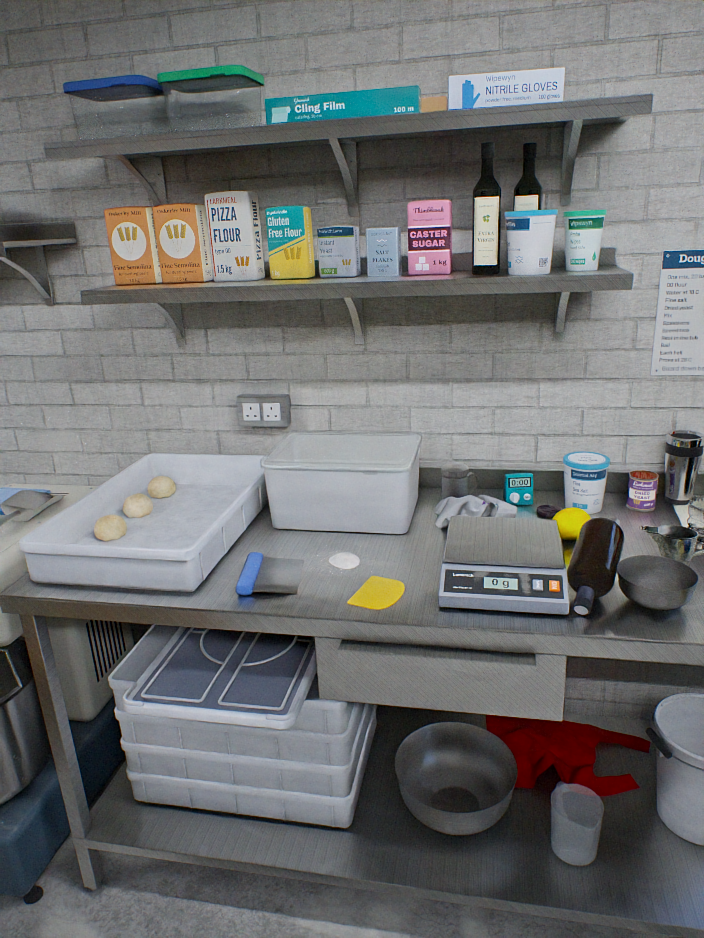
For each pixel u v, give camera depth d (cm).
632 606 128.0
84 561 142.6
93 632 198.8
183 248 168.5
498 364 176.8
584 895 148.6
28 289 195.9
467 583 130.7
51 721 157.5
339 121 137.0
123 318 193.1
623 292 165.2
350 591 138.1
